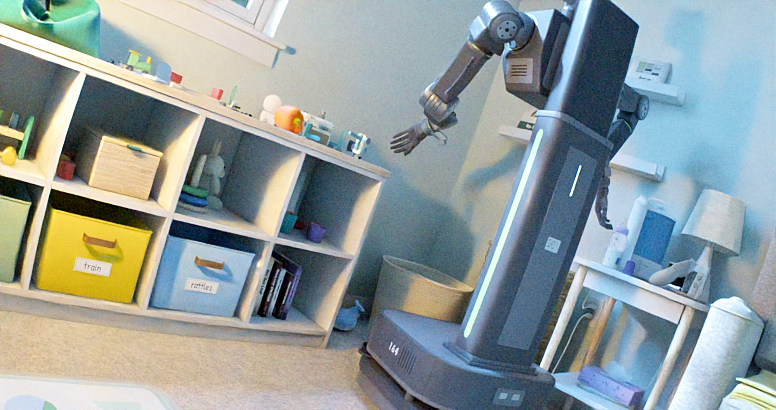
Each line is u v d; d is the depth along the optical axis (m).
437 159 2.529
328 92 2.014
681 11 2.049
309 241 1.731
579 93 1.309
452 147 2.578
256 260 1.587
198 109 1.294
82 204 1.430
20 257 1.149
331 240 1.889
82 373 0.999
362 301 2.435
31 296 1.101
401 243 2.520
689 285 1.549
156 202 1.364
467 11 2.393
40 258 1.125
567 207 1.338
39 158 1.186
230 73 1.722
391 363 1.388
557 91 1.330
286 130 1.555
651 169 1.942
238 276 1.537
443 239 2.657
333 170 1.957
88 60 1.060
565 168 1.311
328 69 1.983
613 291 1.608
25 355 0.943
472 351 1.317
